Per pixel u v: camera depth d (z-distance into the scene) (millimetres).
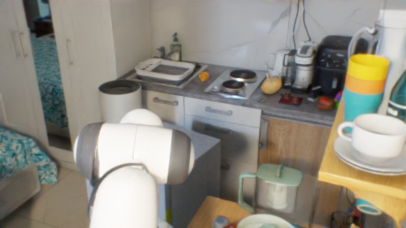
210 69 2984
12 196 2816
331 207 2534
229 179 2750
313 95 2452
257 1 2773
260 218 1253
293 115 2454
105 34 2720
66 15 2781
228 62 3027
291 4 2697
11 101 3335
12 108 3363
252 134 2545
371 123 840
